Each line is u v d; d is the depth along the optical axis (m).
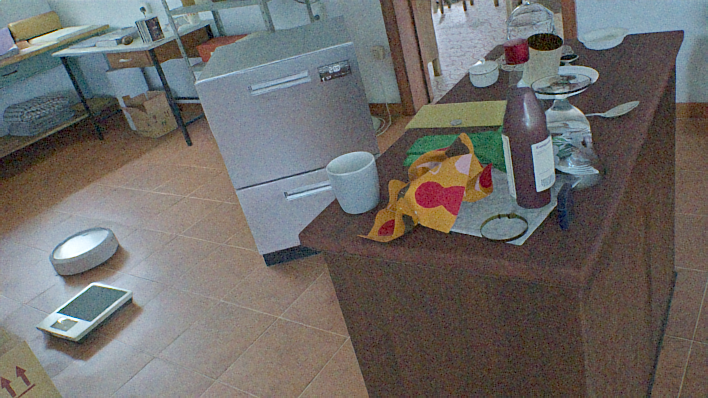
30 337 2.536
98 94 5.696
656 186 1.321
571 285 0.795
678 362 1.653
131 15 4.809
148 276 2.754
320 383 1.898
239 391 1.953
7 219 3.814
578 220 0.864
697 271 1.947
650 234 1.296
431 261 0.890
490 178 0.970
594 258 0.804
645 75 1.270
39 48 4.535
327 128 2.291
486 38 4.885
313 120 2.272
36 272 3.060
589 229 0.839
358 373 1.897
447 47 4.925
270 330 2.193
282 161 2.336
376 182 1.023
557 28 4.662
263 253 2.517
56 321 2.502
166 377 2.100
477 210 0.944
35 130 4.788
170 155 4.171
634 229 1.117
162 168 3.978
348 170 1.069
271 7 3.958
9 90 5.175
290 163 2.343
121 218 3.409
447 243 0.891
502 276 0.848
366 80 3.834
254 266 2.613
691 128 2.781
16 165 4.825
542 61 1.294
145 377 2.127
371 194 1.019
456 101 1.397
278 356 2.057
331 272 1.060
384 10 3.473
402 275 0.969
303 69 2.180
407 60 3.621
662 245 1.476
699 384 1.578
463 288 0.914
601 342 0.930
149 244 3.039
